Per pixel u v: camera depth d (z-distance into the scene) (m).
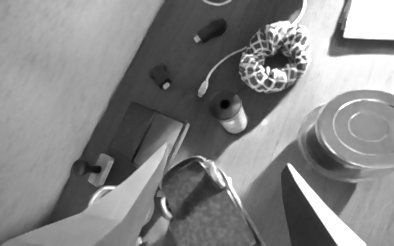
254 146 0.297
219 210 0.213
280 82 0.285
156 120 0.357
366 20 0.286
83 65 0.372
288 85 0.293
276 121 0.296
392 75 0.261
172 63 0.401
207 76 0.357
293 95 0.298
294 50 0.286
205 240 0.209
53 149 0.378
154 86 0.400
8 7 0.265
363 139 0.176
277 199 0.266
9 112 0.302
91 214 0.075
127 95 0.419
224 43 0.370
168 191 0.240
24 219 0.379
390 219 0.222
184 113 0.357
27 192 0.366
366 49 0.281
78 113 0.397
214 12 0.401
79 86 0.379
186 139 0.340
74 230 0.062
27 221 0.385
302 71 0.283
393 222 0.221
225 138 0.316
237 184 0.290
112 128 0.407
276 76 0.285
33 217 0.393
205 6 0.415
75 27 0.338
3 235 0.359
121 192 0.085
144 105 0.384
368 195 0.234
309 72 0.300
